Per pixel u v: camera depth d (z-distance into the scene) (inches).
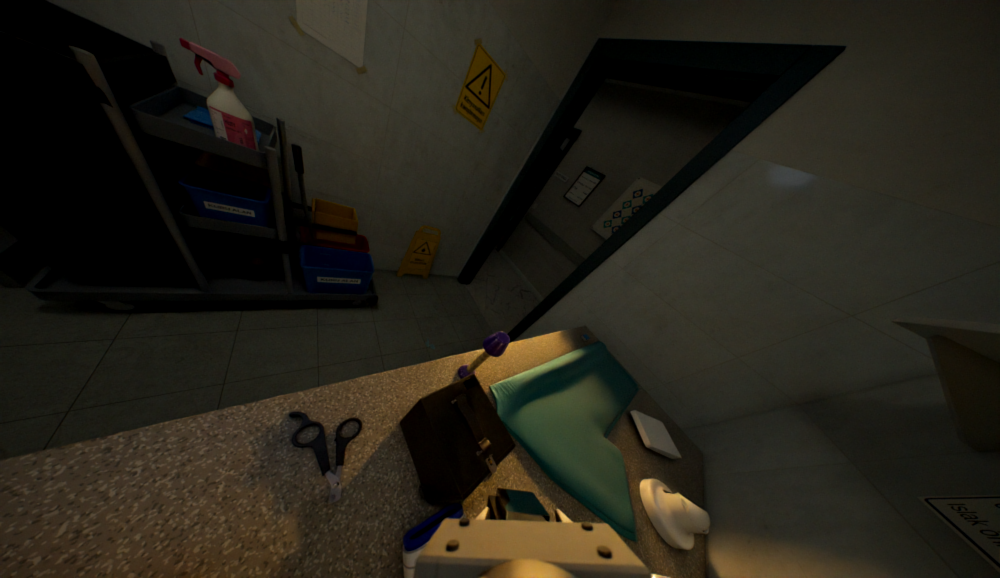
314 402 11.06
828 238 25.06
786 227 27.29
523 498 7.63
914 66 21.35
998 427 13.38
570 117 52.08
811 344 26.02
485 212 70.38
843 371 24.45
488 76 42.58
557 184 108.60
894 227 22.19
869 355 23.29
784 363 27.54
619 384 28.32
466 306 79.34
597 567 3.12
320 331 45.46
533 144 58.64
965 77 19.69
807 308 26.20
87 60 16.97
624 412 24.81
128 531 6.53
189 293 33.35
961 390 14.14
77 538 6.11
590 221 95.79
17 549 5.67
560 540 3.76
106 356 28.65
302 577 7.41
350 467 9.99
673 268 35.99
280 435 9.60
